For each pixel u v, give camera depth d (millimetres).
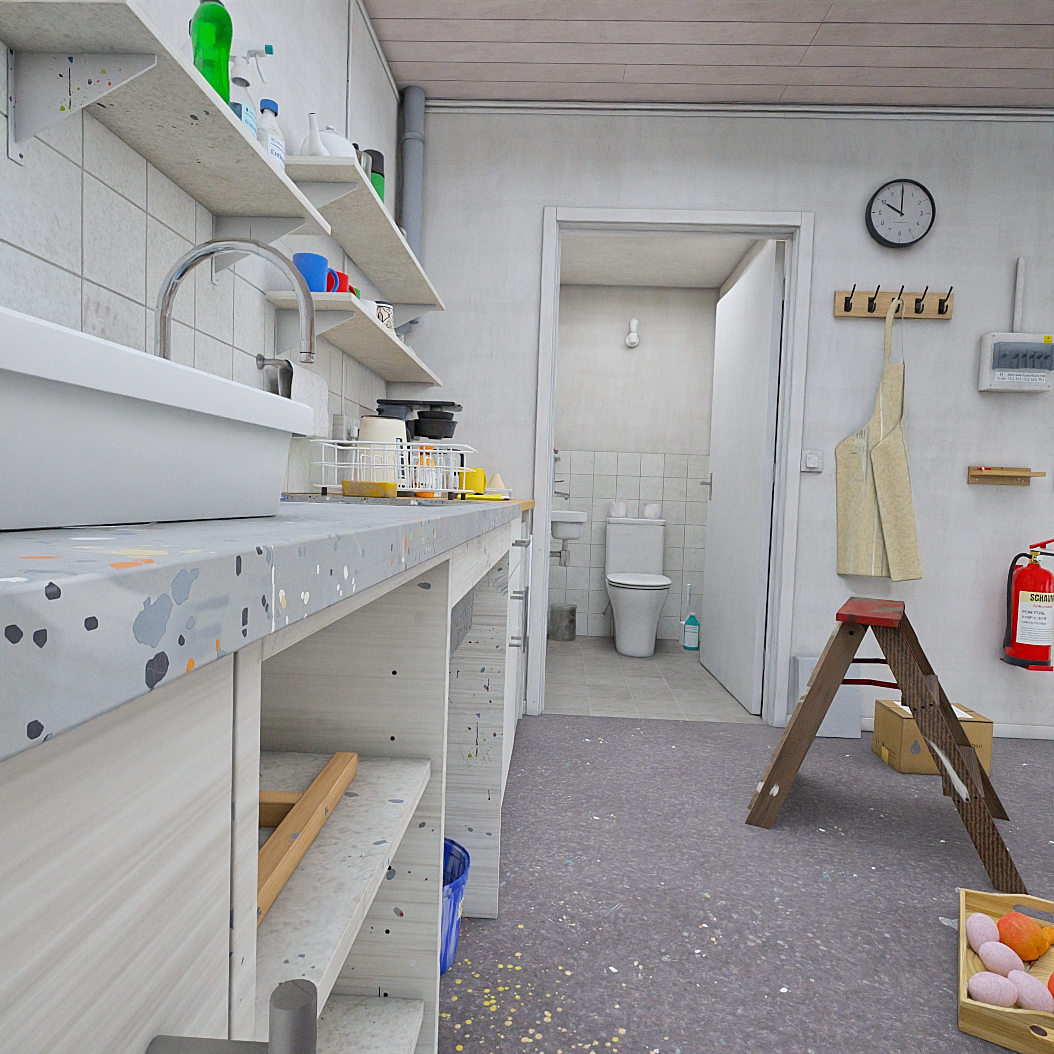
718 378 3756
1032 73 2493
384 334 1886
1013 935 1390
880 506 2724
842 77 2556
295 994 181
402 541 367
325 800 528
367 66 2327
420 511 571
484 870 1493
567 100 2768
